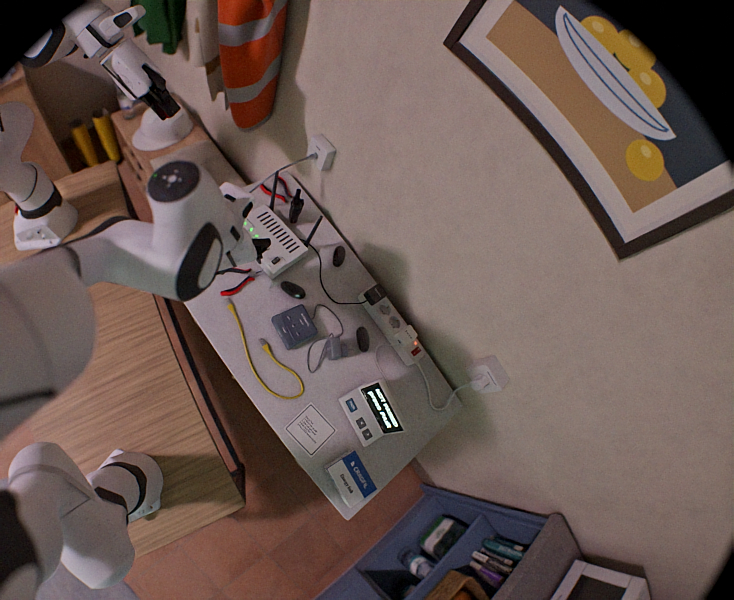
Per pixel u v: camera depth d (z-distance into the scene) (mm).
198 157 1079
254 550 1303
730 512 329
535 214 452
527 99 333
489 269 600
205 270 376
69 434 625
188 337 1412
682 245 282
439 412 885
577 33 218
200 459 724
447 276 707
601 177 323
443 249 667
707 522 385
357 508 753
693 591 448
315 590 1342
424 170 572
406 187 636
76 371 190
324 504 1454
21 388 136
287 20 519
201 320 726
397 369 869
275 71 627
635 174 282
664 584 543
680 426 396
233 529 1297
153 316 754
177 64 996
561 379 598
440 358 918
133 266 336
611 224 346
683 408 380
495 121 401
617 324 432
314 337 810
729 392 293
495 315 658
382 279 915
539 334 587
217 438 1364
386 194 694
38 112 792
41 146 938
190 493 698
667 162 238
